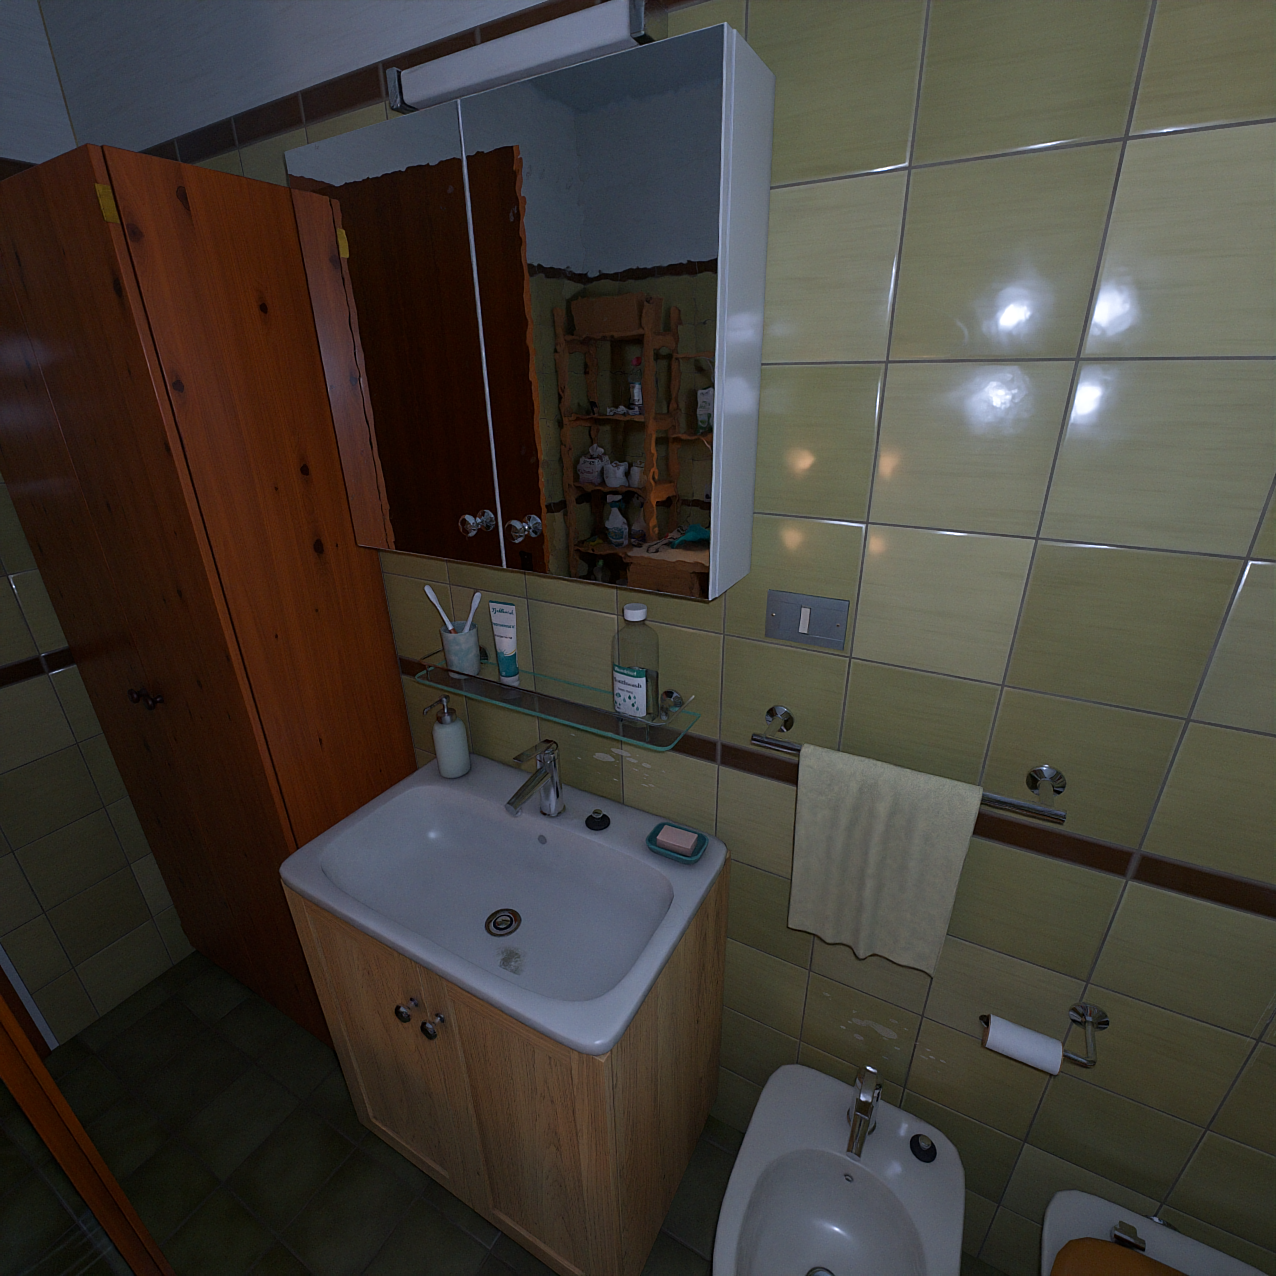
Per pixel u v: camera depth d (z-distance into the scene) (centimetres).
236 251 101.0
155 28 116.4
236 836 141.1
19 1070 90.6
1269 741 71.7
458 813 133.5
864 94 69.0
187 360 97.8
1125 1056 93.8
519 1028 89.3
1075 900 89.3
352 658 135.0
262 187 102.5
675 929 97.5
